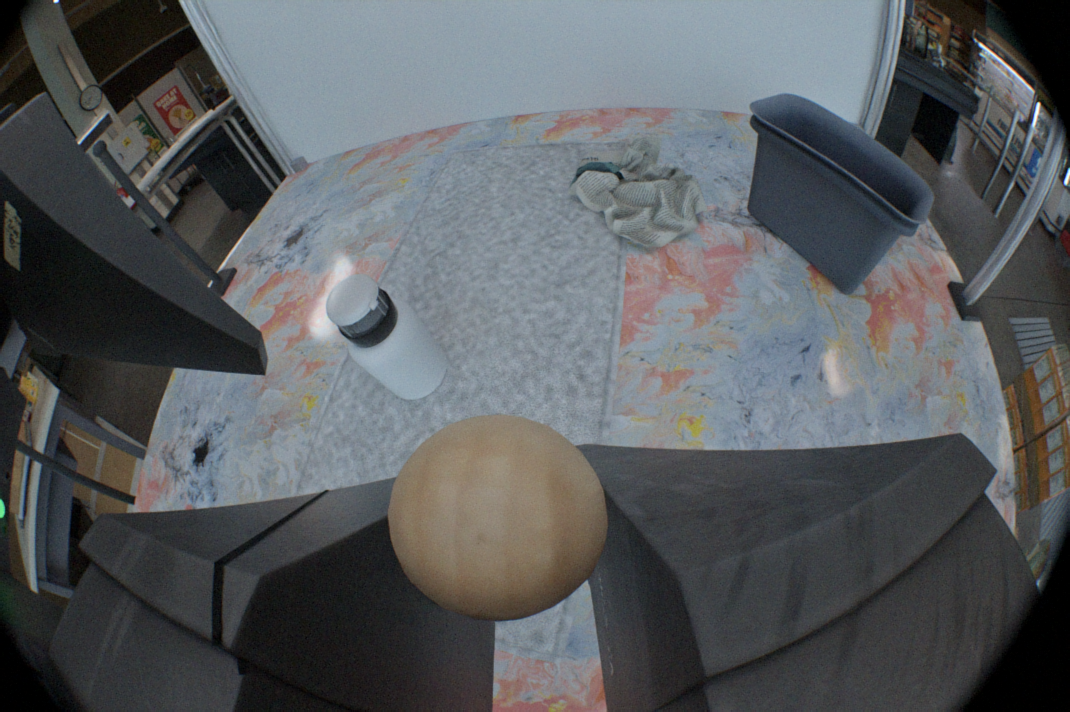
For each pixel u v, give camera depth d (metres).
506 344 0.344
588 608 0.216
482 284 0.389
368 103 0.585
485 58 0.501
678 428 0.274
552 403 0.305
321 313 0.429
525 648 0.204
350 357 0.376
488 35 0.462
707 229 0.373
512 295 0.373
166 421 0.404
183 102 3.251
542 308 0.357
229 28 0.384
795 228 0.311
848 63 0.320
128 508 0.912
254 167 1.509
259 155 1.422
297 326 0.428
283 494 0.309
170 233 0.410
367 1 0.399
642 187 0.386
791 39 0.339
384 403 0.338
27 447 0.187
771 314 0.303
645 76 0.489
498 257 0.405
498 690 0.189
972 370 0.186
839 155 0.267
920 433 0.193
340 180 0.615
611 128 0.518
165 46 3.728
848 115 0.406
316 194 0.612
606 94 0.535
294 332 0.424
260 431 0.356
